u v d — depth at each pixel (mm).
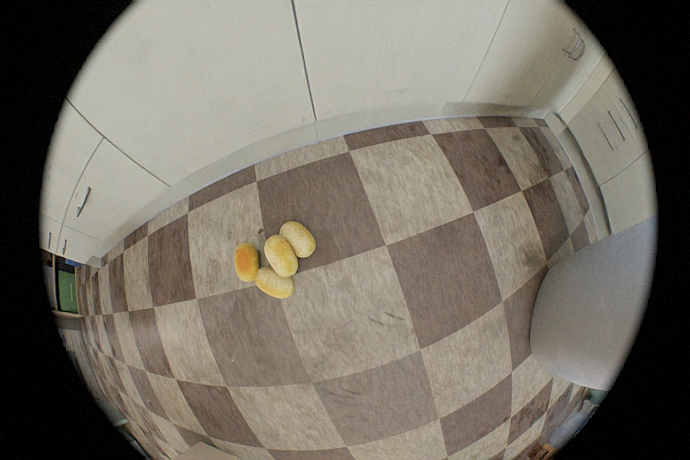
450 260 487
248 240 511
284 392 387
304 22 188
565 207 526
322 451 310
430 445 300
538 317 373
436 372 398
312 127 527
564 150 636
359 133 603
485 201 533
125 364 311
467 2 141
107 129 126
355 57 286
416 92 411
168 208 548
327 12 179
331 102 388
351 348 430
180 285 469
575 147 534
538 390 300
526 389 320
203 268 487
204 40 141
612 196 297
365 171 562
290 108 367
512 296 445
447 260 487
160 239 513
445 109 583
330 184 552
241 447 284
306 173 563
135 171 270
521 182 556
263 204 539
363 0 164
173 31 89
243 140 397
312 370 412
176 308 445
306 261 494
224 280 478
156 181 347
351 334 441
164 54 114
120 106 120
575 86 279
